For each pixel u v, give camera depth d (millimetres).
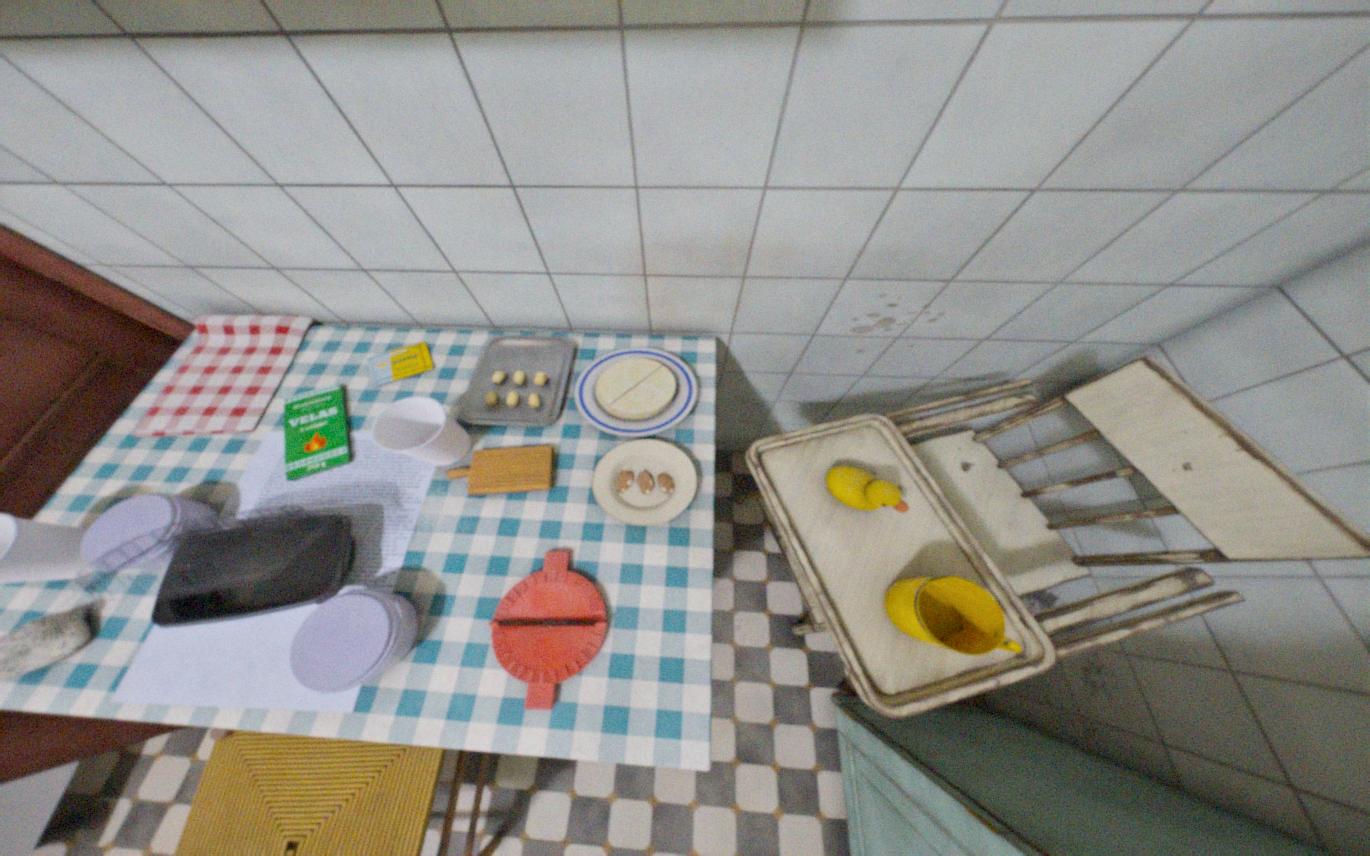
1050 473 878
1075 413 830
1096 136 388
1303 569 517
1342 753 479
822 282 596
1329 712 490
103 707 466
